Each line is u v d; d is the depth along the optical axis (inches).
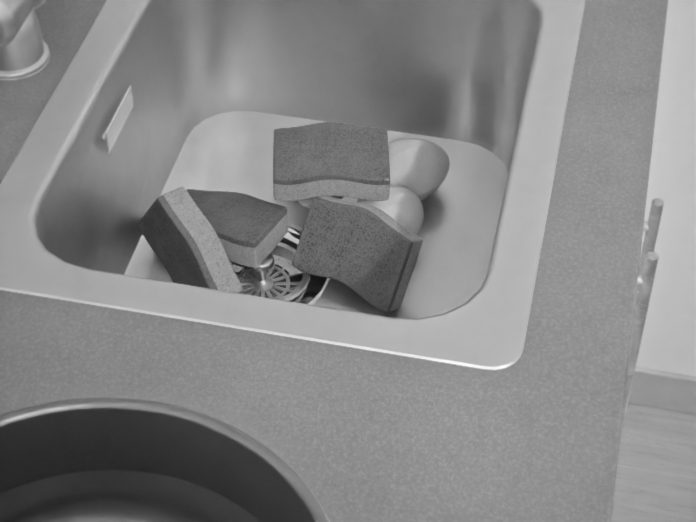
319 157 51.06
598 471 36.46
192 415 33.22
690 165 72.82
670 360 82.17
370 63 55.08
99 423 33.71
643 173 44.35
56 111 46.10
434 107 55.77
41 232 43.57
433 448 36.92
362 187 50.75
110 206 49.37
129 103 49.22
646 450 82.33
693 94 69.97
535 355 39.15
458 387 38.34
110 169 48.92
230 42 55.62
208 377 38.51
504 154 55.32
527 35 51.70
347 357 39.04
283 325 39.76
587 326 39.90
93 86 47.00
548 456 36.77
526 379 38.55
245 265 50.67
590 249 42.01
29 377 38.45
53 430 33.64
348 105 56.54
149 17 50.87
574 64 48.12
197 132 56.63
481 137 55.93
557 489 36.06
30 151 44.74
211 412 37.68
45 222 43.96
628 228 42.64
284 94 56.83
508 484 36.16
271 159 56.00
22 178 43.87
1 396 37.99
